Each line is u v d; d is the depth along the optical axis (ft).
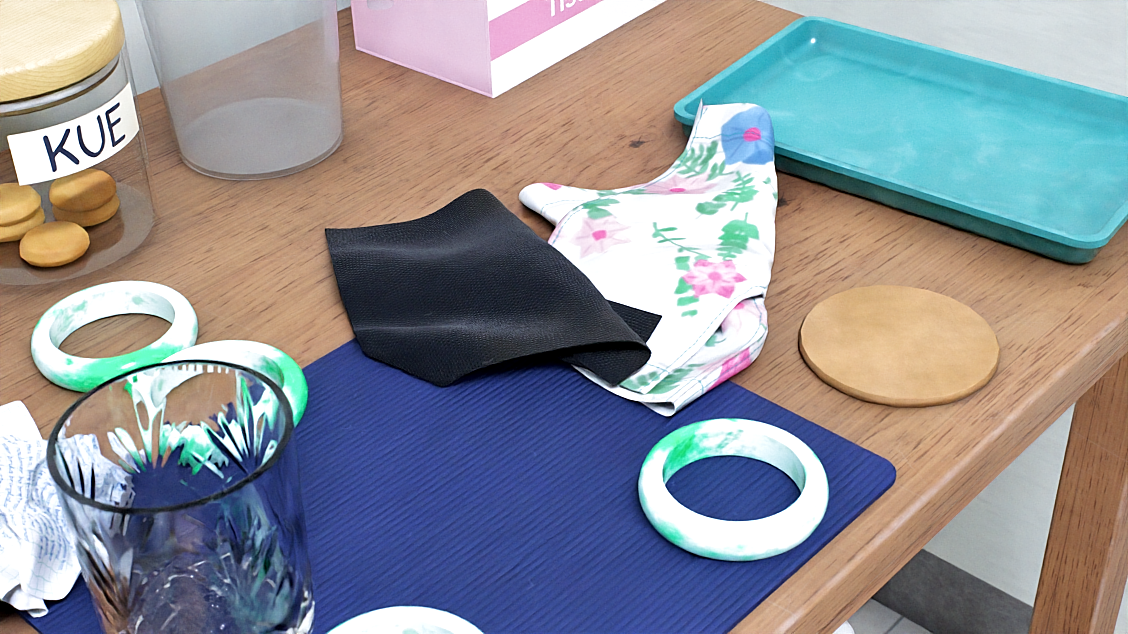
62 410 2.273
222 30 3.300
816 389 2.269
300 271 2.558
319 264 2.574
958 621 5.037
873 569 2.027
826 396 2.255
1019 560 4.735
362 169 2.828
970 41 4.047
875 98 2.975
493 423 2.209
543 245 2.445
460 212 2.641
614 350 2.284
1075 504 3.141
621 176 2.784
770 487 2.084
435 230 2.627
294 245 2.624
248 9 3.329
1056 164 2.754
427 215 2.672
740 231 2.519
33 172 2.396
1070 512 3.159
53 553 1.933
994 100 2.956
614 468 2.123
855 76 3.052
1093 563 3.177
